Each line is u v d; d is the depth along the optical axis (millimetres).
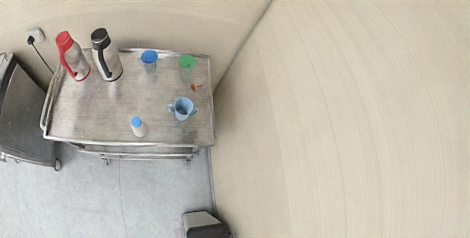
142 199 1153
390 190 208
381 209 216
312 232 384
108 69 516
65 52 363
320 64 406
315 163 418
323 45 390
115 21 543
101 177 1060
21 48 316
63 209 753
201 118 709
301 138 477
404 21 168
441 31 92
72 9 372
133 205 1100
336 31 343
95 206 937
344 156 333
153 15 584
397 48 201
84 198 912
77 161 993
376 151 256
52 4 280
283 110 561
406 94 195
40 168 744
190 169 1420
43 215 583
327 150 384
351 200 294
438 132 127
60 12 344
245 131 828
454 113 93
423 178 143
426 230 95
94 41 386
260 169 686
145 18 587
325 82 394
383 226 196
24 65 427
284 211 518
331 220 334
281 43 563
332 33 356
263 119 678
